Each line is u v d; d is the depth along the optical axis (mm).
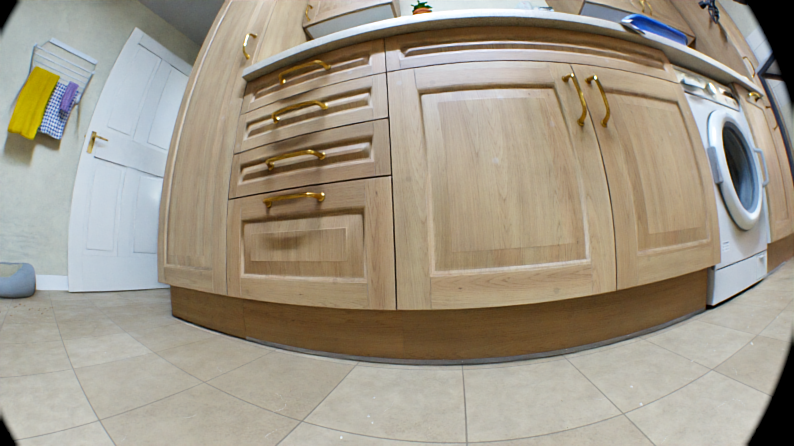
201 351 522
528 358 473
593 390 271
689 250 315
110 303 746
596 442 158
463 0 1168
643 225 377
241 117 700
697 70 308
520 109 483
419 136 536
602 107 423
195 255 693
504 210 474
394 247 531
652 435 110
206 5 1299
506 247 466
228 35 840
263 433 259
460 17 508
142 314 724
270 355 576
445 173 515
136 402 220
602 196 413
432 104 541
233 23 853
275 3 804
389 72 576
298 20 1006
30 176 446
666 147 358
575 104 445
